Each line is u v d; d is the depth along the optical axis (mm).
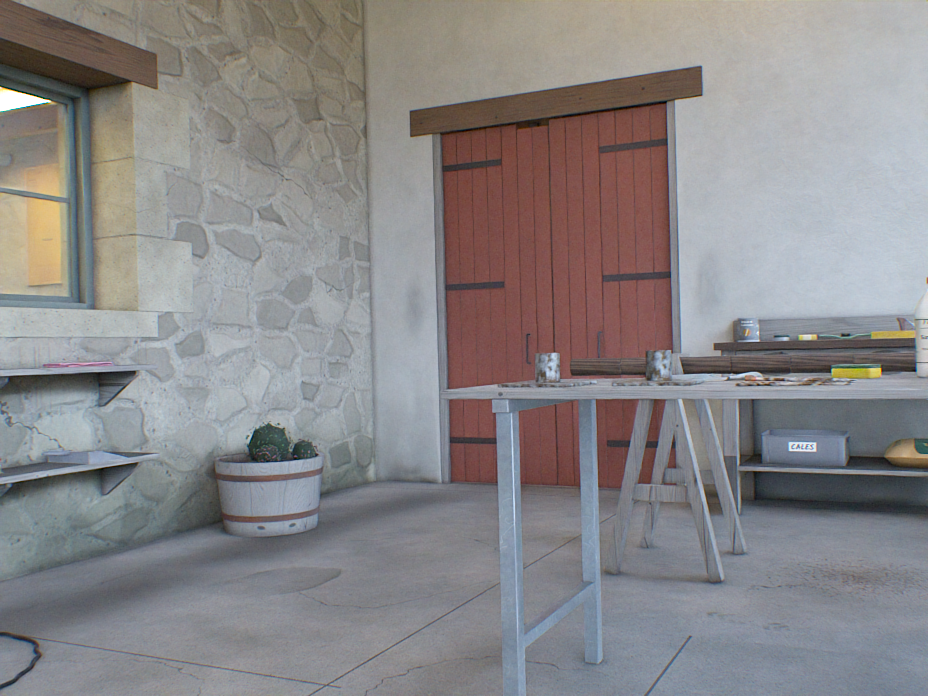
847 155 4980
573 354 5713
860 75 4947
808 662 2527
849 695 2286
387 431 6258
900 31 4860
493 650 2697
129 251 4427
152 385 4482
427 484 6060
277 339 5368
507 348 5906
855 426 4981
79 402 4090
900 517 4535
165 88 4606
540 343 5807
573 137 5694
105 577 3731
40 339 3915
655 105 5470
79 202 4497
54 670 2633
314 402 5683
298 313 5556
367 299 6260
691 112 5341
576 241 5695
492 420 5959
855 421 4981
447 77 6025
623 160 5559
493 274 5942
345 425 5985
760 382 1980
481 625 2942
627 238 5554
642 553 3905
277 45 5432
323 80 5850
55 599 3410
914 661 2513
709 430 3858
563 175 5726
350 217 6094
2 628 3059
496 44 5870
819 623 2881
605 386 2100
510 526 2058
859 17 4946
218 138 4950
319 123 5799
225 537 4482
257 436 4629
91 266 4517
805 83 5068
